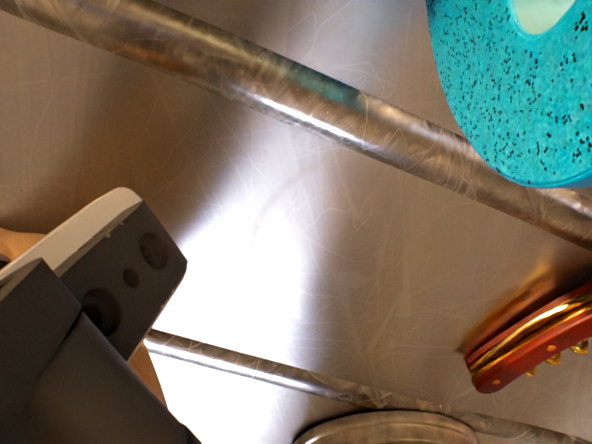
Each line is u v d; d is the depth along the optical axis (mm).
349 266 129
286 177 111
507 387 169
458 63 60
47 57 93
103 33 87
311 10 86
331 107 96
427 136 101
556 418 184
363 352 155
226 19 88
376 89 96
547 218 114
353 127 99
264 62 91
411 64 93
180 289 137
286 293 137
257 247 125
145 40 88
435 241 123
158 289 65
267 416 184
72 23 86
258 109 99
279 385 165
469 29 54
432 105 98
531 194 109
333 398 170
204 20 88
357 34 89
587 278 131
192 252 127
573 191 111
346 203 115
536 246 123
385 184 111
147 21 86
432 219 118
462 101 59
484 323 144
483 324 145
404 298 137
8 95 98
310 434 184
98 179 112
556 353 133
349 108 96
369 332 148
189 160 108
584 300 124
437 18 67
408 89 96
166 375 166
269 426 189
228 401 177
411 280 132
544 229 119
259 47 91
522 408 179
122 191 77
